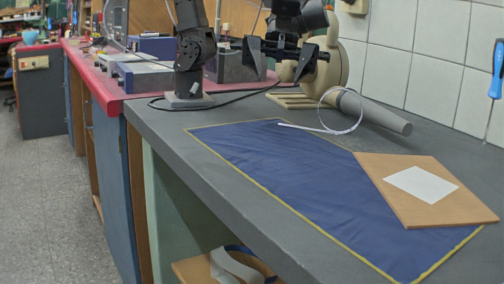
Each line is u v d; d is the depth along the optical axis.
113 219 1.151
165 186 0.808
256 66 0.556
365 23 0.926
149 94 0.862
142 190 0.927
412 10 0.792
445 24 0.722
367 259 0.305
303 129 0.649
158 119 0.649
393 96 0.890
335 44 0.752
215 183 0.433
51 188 1.984
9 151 2.405
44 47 2.510
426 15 0.761
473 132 0.706
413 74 0.826
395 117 0.604
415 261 0.301
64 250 1.470
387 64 0.890
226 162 0.491
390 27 0.859
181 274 0.849
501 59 0.508
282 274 0.325
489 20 0.623
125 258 1.091
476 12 0.646
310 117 0.732
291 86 0.997
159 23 1.600
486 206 0.396
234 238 0.984
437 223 0.357
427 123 0.773
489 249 0.314
